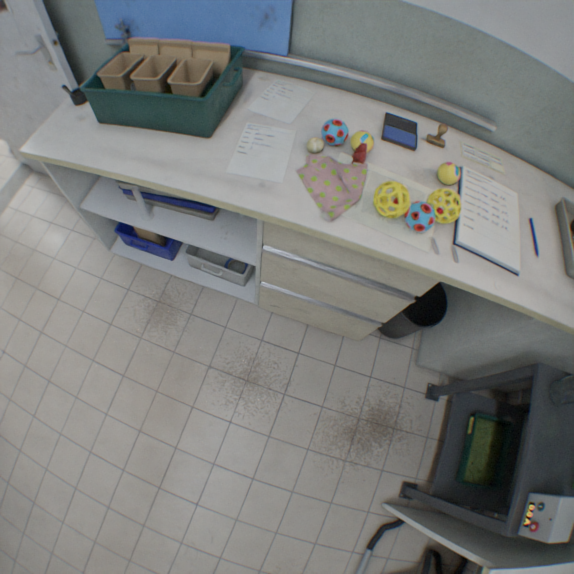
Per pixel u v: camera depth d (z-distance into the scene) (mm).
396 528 1138
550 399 695
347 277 920
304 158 813
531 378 779
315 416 1374
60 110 939
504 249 686
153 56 798
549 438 647
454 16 593
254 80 969
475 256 695
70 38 1053
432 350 1331
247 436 1340
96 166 813
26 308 1582
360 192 735
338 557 1096
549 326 719
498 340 919
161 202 1190
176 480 1254
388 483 1232
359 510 1188
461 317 1167
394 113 909
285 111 895
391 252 698
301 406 1393
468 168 797
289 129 861
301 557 1104
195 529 1162
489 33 582
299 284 1096
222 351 1501
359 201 755
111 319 1562
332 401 1400
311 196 760
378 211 714
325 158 805
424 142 856
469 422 1123
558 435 646
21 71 1097
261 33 841
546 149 774
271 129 860
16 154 1954
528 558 475
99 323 1553
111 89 752
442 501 915
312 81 976
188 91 750
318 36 818
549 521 459
